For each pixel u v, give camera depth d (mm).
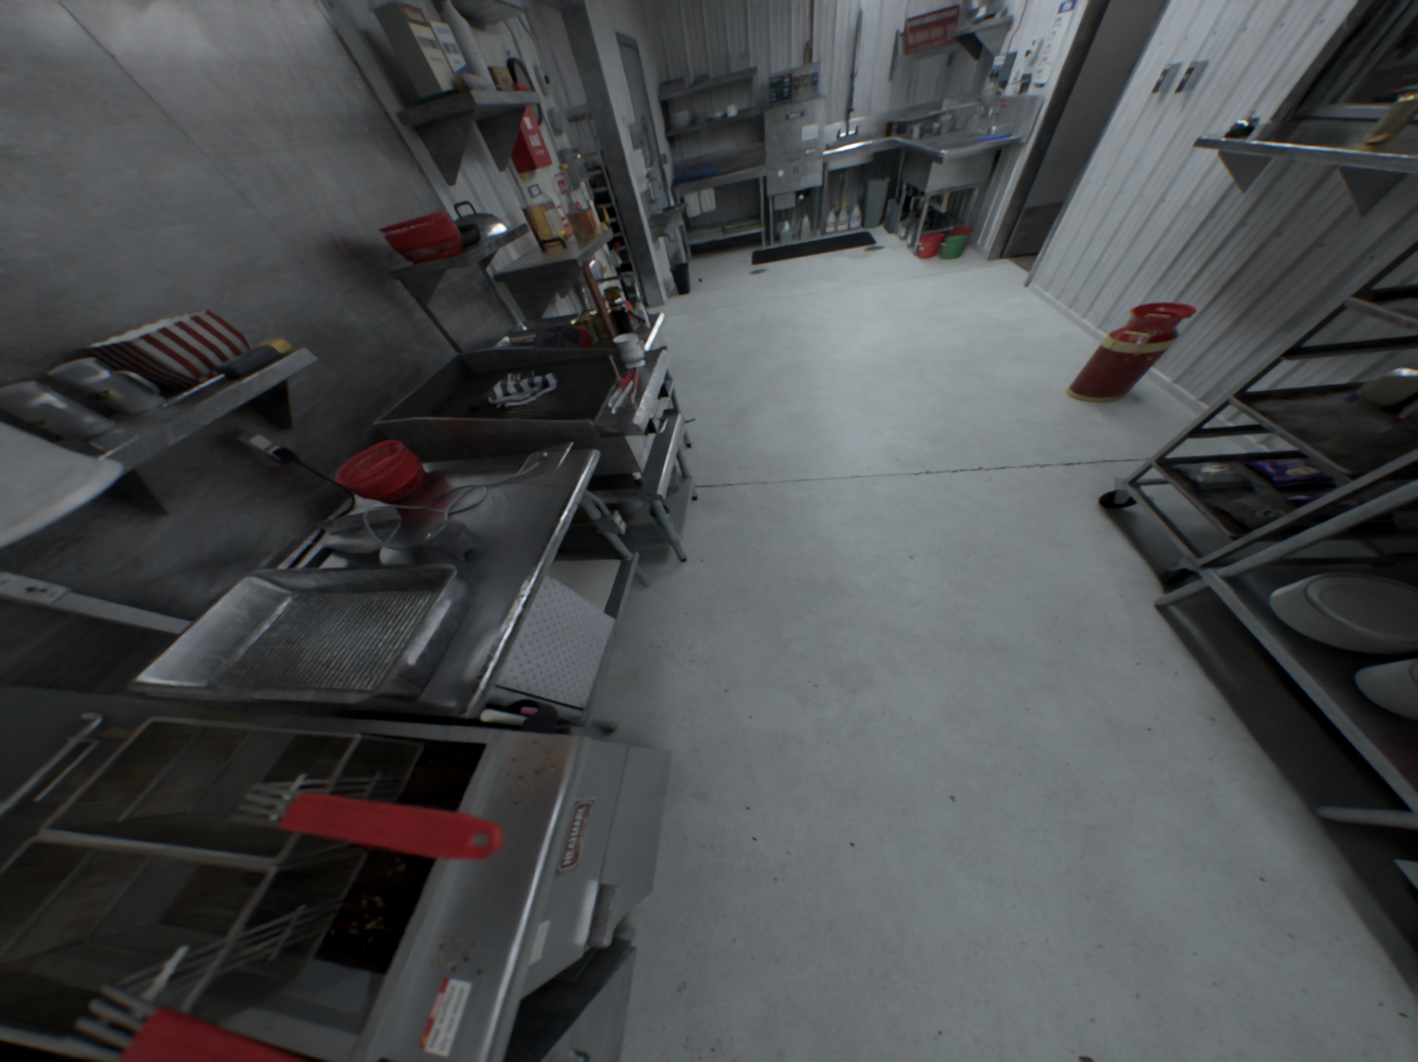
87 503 738
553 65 3425
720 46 4389
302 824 360
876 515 1876
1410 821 820
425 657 678
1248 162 1652
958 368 2613
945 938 945
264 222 1008
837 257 4690
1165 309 1861
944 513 1814
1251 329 1740
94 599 706
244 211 970
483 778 555
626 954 868
